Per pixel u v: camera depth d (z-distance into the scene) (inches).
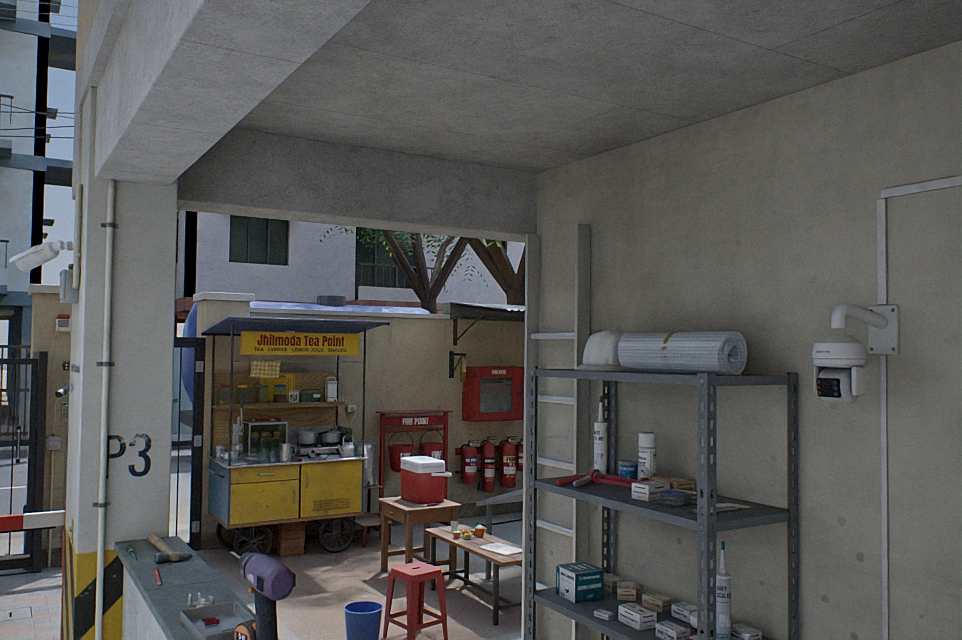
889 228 90.60
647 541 122.31
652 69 94.45
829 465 96.20
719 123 112.48
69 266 108.54
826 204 97.58
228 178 120.87
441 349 347.99
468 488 353.10
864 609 91.84
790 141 102.29
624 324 128.20
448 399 349.12
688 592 114.88
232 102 70.19
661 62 92.14
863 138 93.65
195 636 68.16
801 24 81.07
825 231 97.59
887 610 89.15
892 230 90.29
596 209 135.04
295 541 285.32
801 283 100.28
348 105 109.77
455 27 82.82
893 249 90.12
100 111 98.44
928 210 86.86
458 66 94.20
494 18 80.47
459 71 95.88
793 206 101.62
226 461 278.08
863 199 93.42
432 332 345.94
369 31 84.12
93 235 102.40
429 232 146.53
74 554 102.24
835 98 96.94
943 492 84.62
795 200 101.39
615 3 76.68
